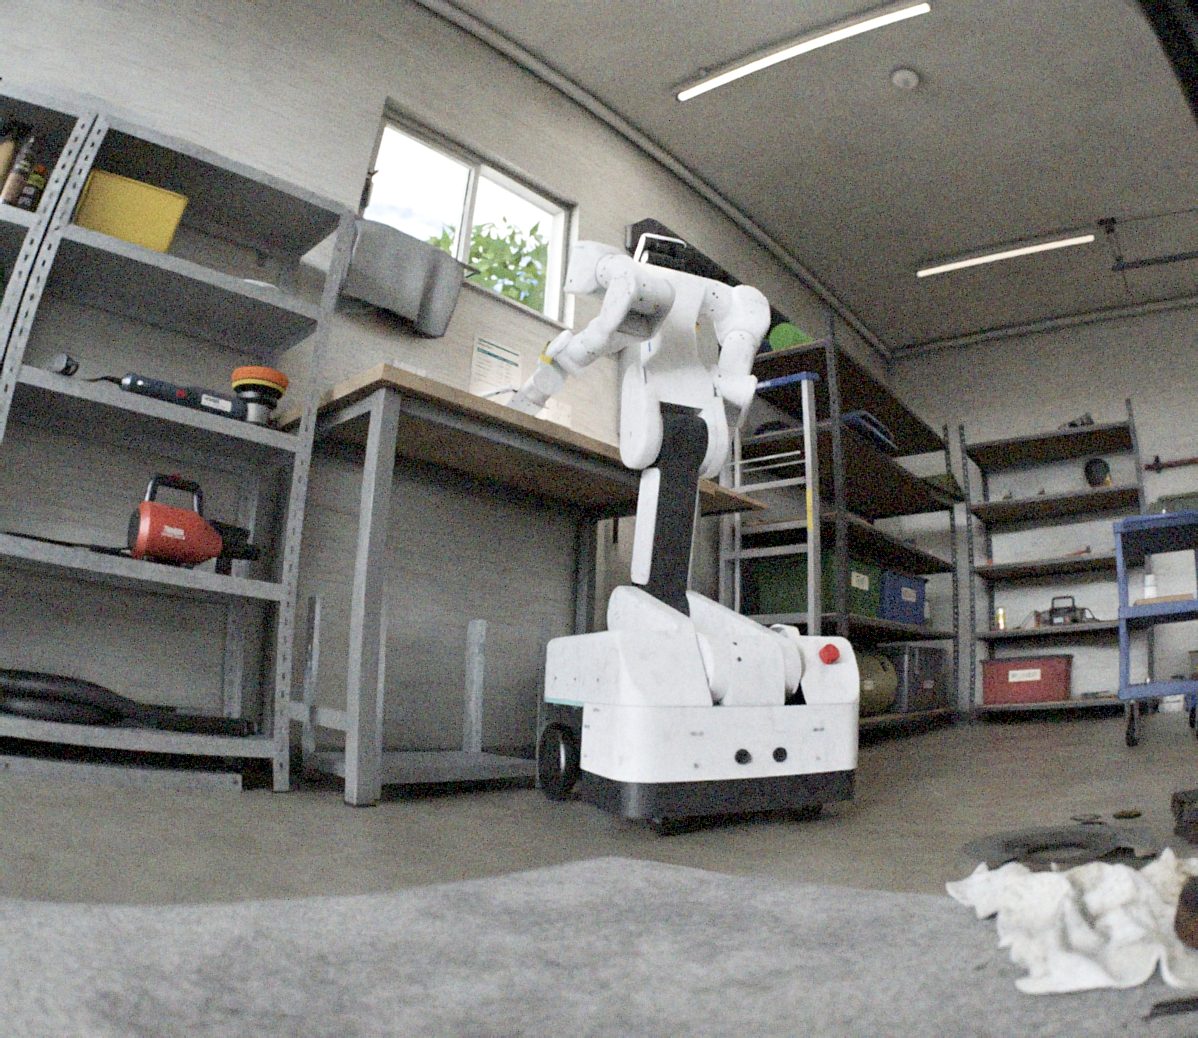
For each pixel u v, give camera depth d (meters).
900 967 0.571
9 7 1.137
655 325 1.701
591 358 1.811
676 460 1.784
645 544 1.793
